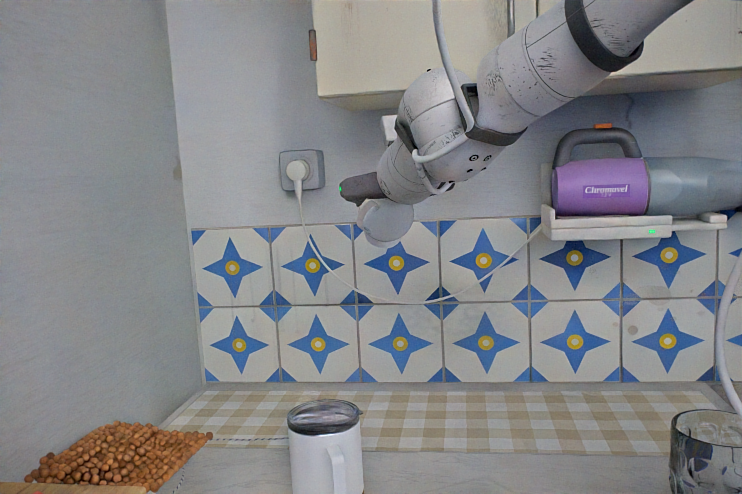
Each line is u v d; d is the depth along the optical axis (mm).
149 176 1054
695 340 1069
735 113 1016
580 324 1095
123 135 976
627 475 792
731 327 1057
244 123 1140
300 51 1105
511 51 480
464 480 803
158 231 1079
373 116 1104
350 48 831
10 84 732
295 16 1097
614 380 1101
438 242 1115
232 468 869
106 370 910
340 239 1134
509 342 1118
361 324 1153
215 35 1123
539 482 787
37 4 784
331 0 825
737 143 1023
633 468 808
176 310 1136
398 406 1053
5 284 715
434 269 1117
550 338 1106
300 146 1131
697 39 767
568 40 441
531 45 465
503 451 872
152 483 648
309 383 1189
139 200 1019
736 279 416
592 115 1050
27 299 750
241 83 1130
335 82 840
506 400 1053
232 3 1110
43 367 774
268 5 1101
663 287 1064
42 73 790
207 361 1211
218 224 1177
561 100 484
